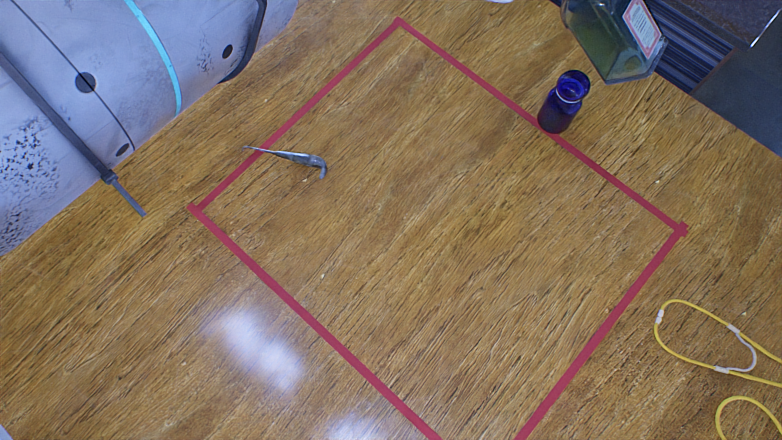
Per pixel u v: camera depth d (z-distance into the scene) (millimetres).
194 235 917
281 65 1026
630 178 949
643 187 943
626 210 930
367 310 874
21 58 184
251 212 930
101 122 211
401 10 1067
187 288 887
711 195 938
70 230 920
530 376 840
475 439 811
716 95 1930
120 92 213
